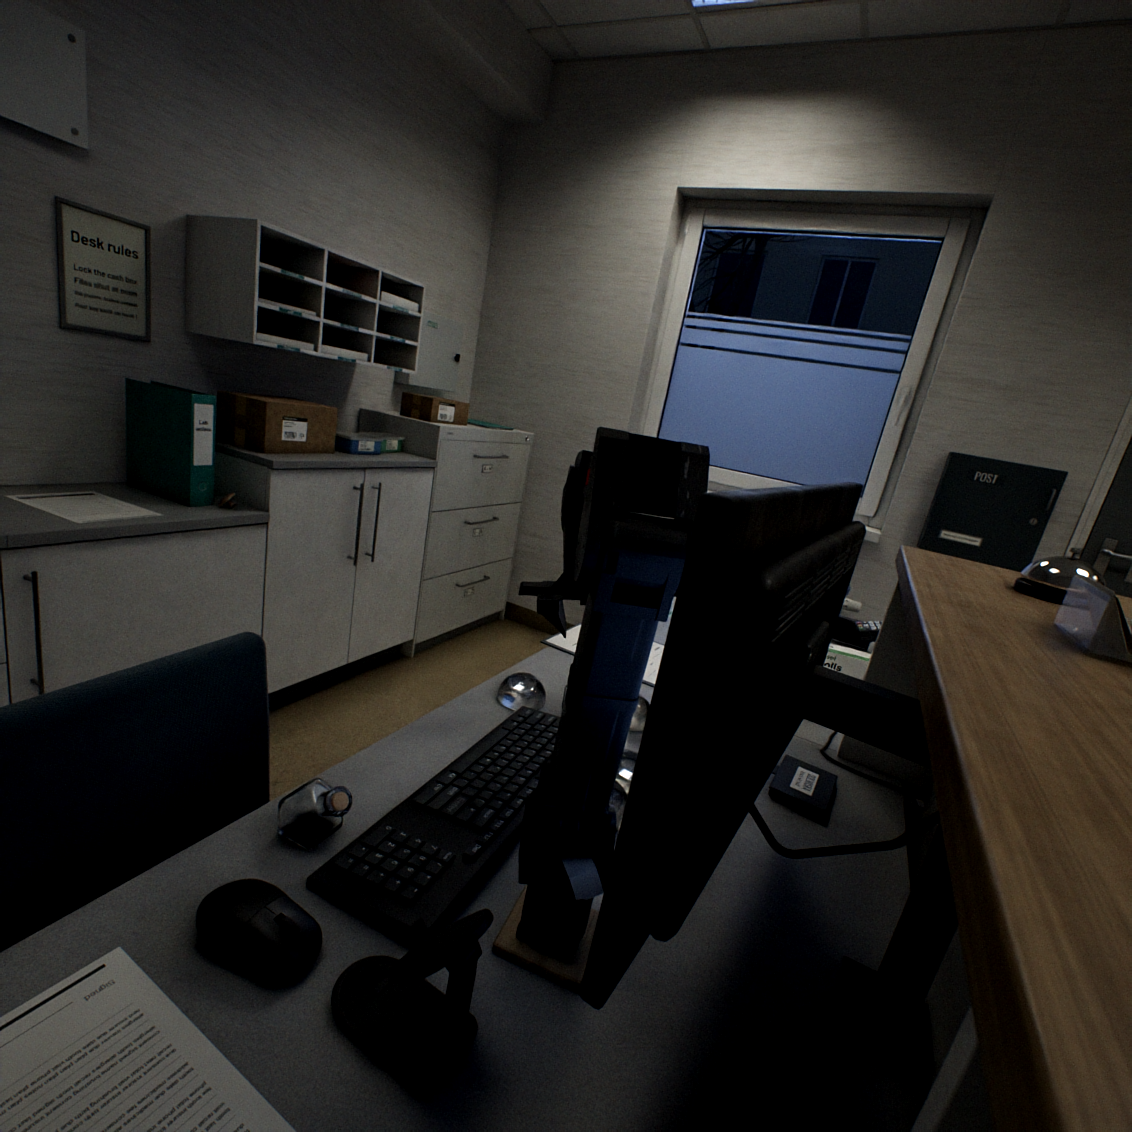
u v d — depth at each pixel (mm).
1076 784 263
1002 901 182
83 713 529
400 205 2570
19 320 1591
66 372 1712
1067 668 438
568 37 2625
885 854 787
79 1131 376
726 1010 534
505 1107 431
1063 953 164
